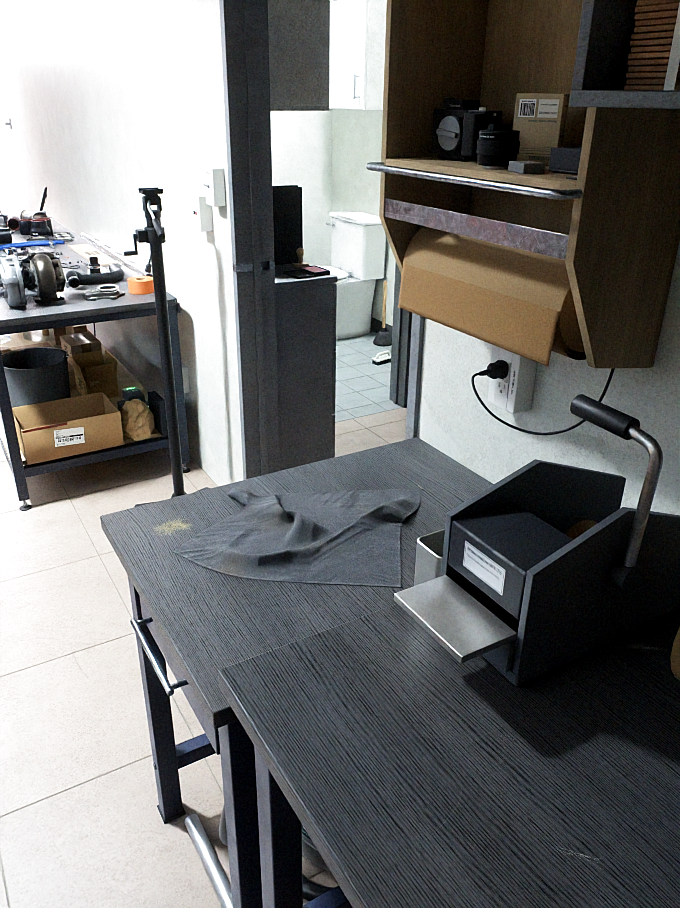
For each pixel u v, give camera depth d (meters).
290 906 1.036
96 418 2.985
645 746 0.795
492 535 0.866
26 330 2.727
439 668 0.900
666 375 1.139
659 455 0.790
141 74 2.918
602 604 0.882
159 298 2.586
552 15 1.164
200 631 1.109
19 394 3.195
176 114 2.684
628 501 1.257
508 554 0.830
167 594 1.190
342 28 4.366
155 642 1.501
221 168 2.416
